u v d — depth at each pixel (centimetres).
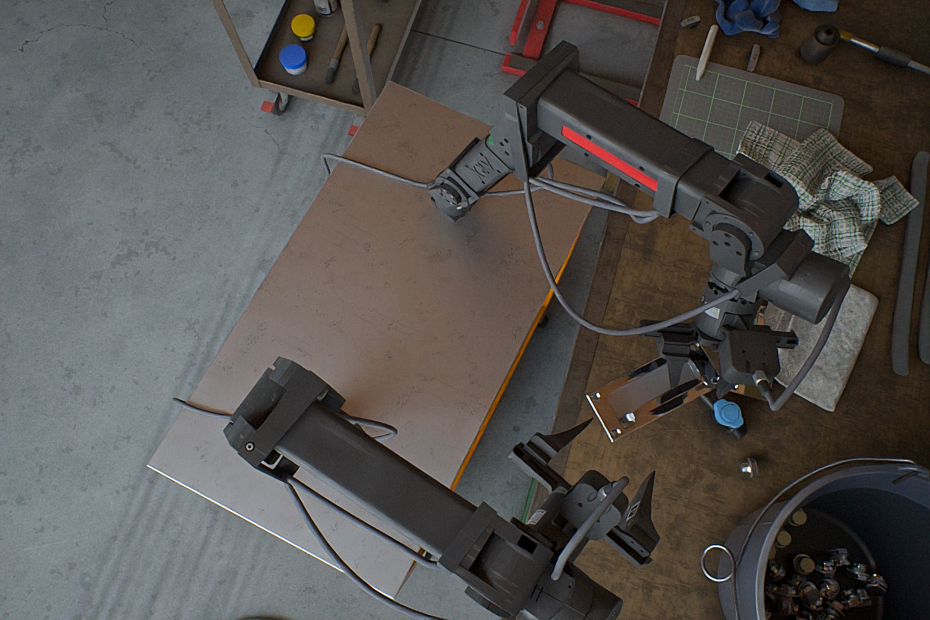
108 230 201.7
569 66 68.2
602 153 66.7
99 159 207.9
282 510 97.6
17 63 216.5
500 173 85.4
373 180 112.0
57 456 183.7
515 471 184.8
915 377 106.7
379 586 95.1
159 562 176.9
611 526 60.6
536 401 190.1
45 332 192.9
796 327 106.0
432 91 216.5
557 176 112.8
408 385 102.9
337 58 201.8
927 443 104.0
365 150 113.5
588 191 78.0
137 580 175.6
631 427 79.1
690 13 124.6
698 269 111.0
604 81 214.5
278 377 58.4
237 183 206.6
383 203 110.9
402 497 56.7
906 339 107.5
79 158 207.9
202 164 208.1
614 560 98.5
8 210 202.8
